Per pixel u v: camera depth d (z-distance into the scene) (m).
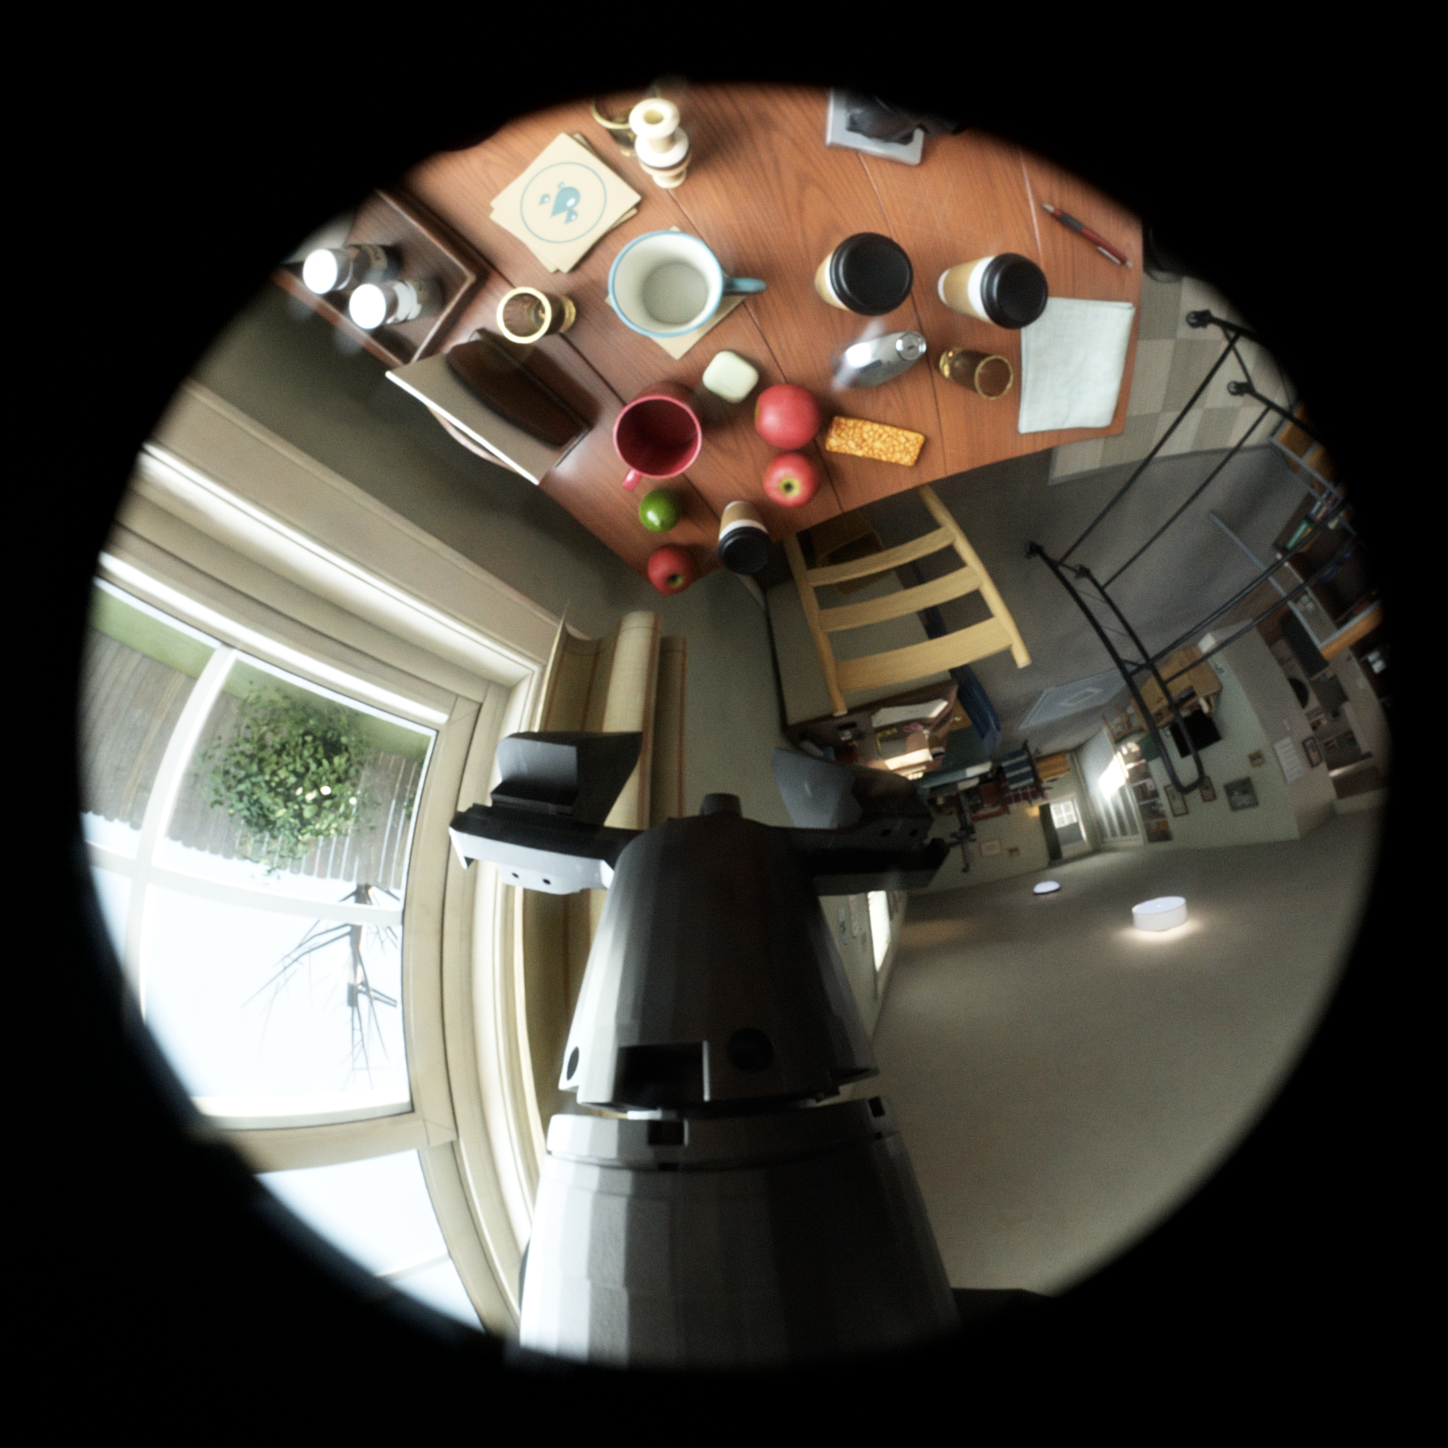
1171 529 0.765
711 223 0.092
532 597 0.377
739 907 0.052
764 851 0.069
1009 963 1.631
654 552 0.441
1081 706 2.880
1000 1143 0.377
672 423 0.272
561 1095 0.167
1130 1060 0.388
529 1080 0.136
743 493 0.366
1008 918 2.658
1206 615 1.229
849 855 0.104
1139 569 1.060
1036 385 0.183
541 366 0.189
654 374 0.222
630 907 0.055
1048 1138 0.311
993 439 0.264
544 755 0.092
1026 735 3.688
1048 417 0.213
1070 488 0.795
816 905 0.064
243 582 0.103
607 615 0.506
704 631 0.814
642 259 0.099
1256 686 1.011
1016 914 2.694
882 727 1.103
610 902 0.062
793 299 0.158
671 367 0.218
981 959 1.878
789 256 0.120
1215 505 0.522
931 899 5.053
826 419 0.275
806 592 0.661
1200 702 1.546
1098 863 3.460
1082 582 1.246
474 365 0.139
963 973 1.740
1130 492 0.704
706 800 0.085
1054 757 4.917
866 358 0.180
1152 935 1.010
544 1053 0.182
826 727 1.068
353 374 0.123
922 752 1.411
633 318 0.133
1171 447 0.444
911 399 0.242
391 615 0.231
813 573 0.671
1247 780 1.115
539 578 0.392
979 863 5.467
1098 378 0.140
